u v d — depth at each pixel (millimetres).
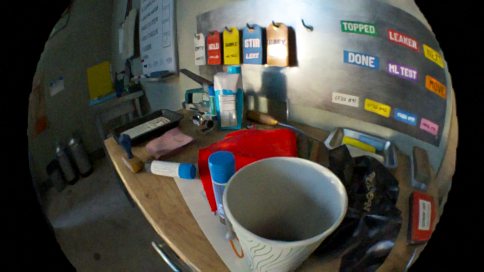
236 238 186
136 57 1108
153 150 346
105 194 1374
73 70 1327
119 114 1110
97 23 1359
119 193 1425
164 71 756
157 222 202
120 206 1270
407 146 293
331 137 347
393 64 252
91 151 1832
